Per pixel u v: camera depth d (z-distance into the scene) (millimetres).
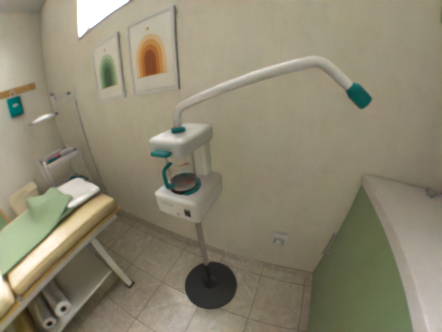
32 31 725
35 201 622
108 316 758
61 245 522
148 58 661
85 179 1329
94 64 788
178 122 447
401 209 368
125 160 1145
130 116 908
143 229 1497
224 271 1116
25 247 423
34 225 544
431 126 348
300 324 756
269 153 713
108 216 791
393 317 196
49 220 573
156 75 697
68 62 880
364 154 543
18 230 490
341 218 722
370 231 446
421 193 421
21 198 956
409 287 188
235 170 824
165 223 1358
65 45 798
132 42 636
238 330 769
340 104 500
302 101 554
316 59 249
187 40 574
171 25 537
